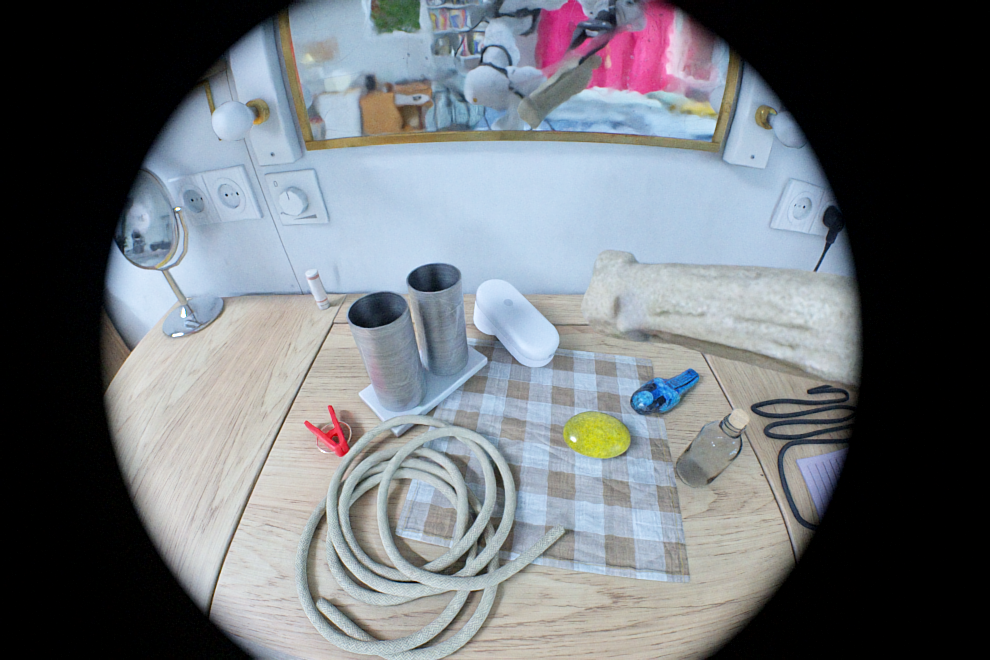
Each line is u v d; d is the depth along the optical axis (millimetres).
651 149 413
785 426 361
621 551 279
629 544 283
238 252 536
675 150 411
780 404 385
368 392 401
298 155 419
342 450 348
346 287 581
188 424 381
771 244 489
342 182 458
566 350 463
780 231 472
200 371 447
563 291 572
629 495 316
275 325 517
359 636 230
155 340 499
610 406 393
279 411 397
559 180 448
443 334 370
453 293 343
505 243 515
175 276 569
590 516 304
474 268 547
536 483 328
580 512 307
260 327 515
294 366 452
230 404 405
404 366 338
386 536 286
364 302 336
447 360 398
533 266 541
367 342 306
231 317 536
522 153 427
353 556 273
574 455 350
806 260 500
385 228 505
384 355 317
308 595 251
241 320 530
